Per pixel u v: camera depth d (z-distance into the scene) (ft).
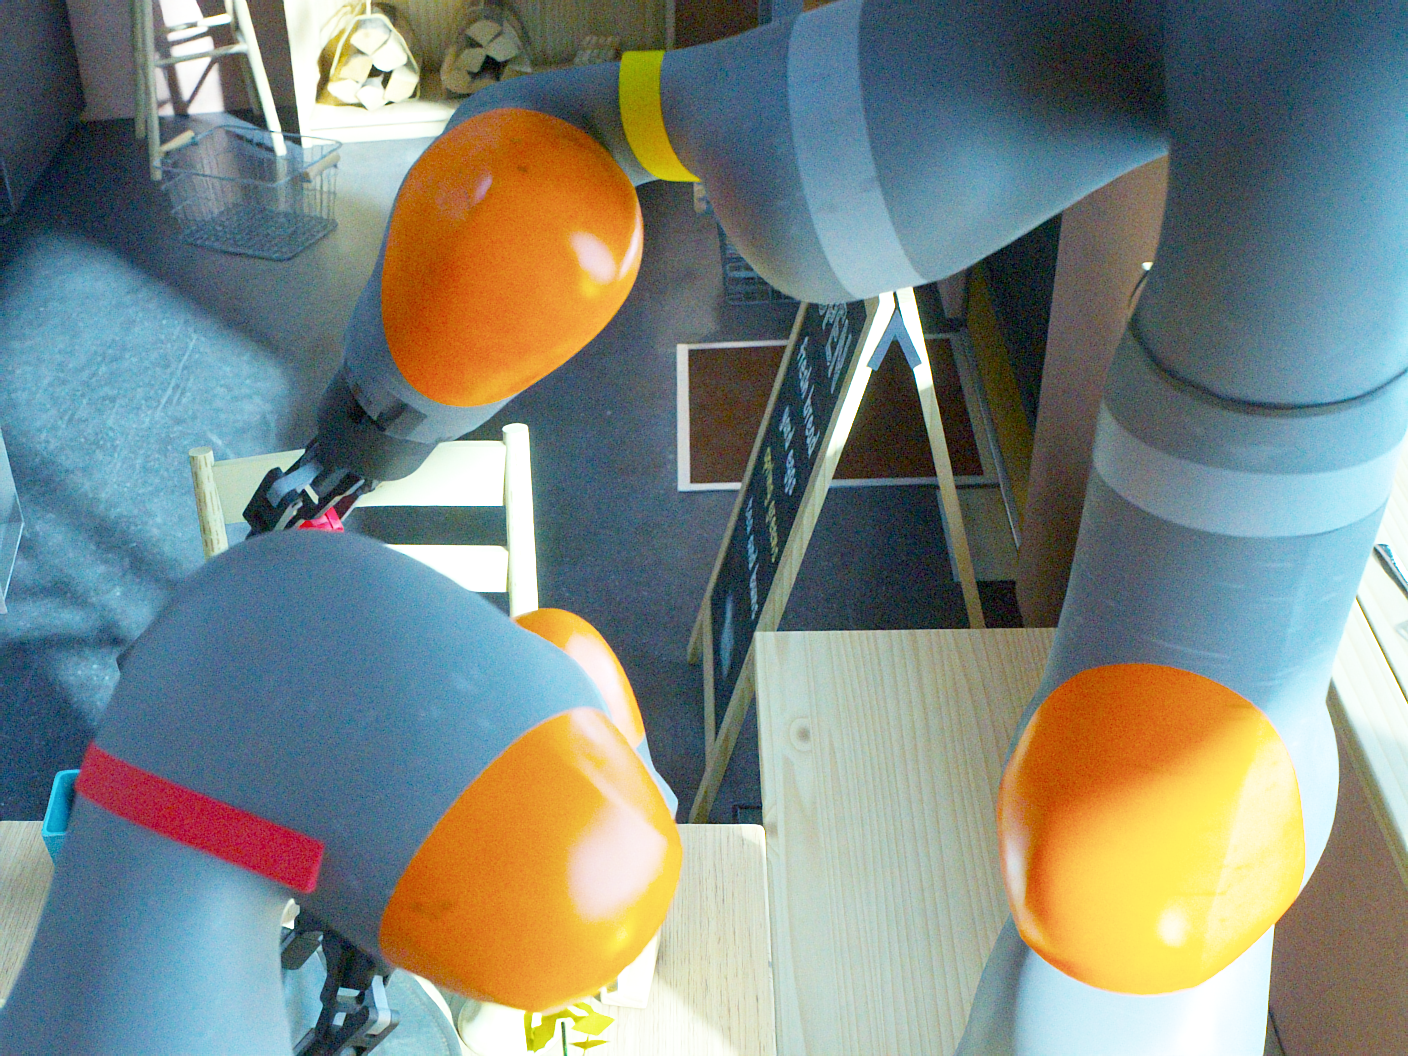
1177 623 2.901
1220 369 2.624
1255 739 2.910
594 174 2.993
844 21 2.719
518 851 2.120
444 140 3.124
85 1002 2.239
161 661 2.263
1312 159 2.300
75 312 14.390
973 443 11.165
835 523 10.715
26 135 16.046
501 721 2.140
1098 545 2.993
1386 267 2.394
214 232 15.264
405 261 3.138
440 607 2.211
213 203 15.760
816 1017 5.872
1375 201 2.313
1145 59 2.658
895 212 2.706
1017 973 3.705
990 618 9.819
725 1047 4.579
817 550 10.525
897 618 9.926
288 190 15.766
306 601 2.202
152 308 14.258
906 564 10.304
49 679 10.531
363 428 3.544
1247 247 2.432
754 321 12.796
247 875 2.251
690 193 14.629
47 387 13.434
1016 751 3.246
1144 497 2.867
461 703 2.141
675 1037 4.626
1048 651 7.157
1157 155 2.784
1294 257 2.405
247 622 2.215
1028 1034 3.645
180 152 16.822
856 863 6.389
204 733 2.213
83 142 17.371
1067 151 2.694
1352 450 2.688
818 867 6.399
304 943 4.246
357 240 14.754
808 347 8.294
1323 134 2.276
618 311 13.183
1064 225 8.649
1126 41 2.649
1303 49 2.251
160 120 17.563
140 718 2.261
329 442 3.630
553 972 2.187
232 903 2.263
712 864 5.093
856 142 2.678
